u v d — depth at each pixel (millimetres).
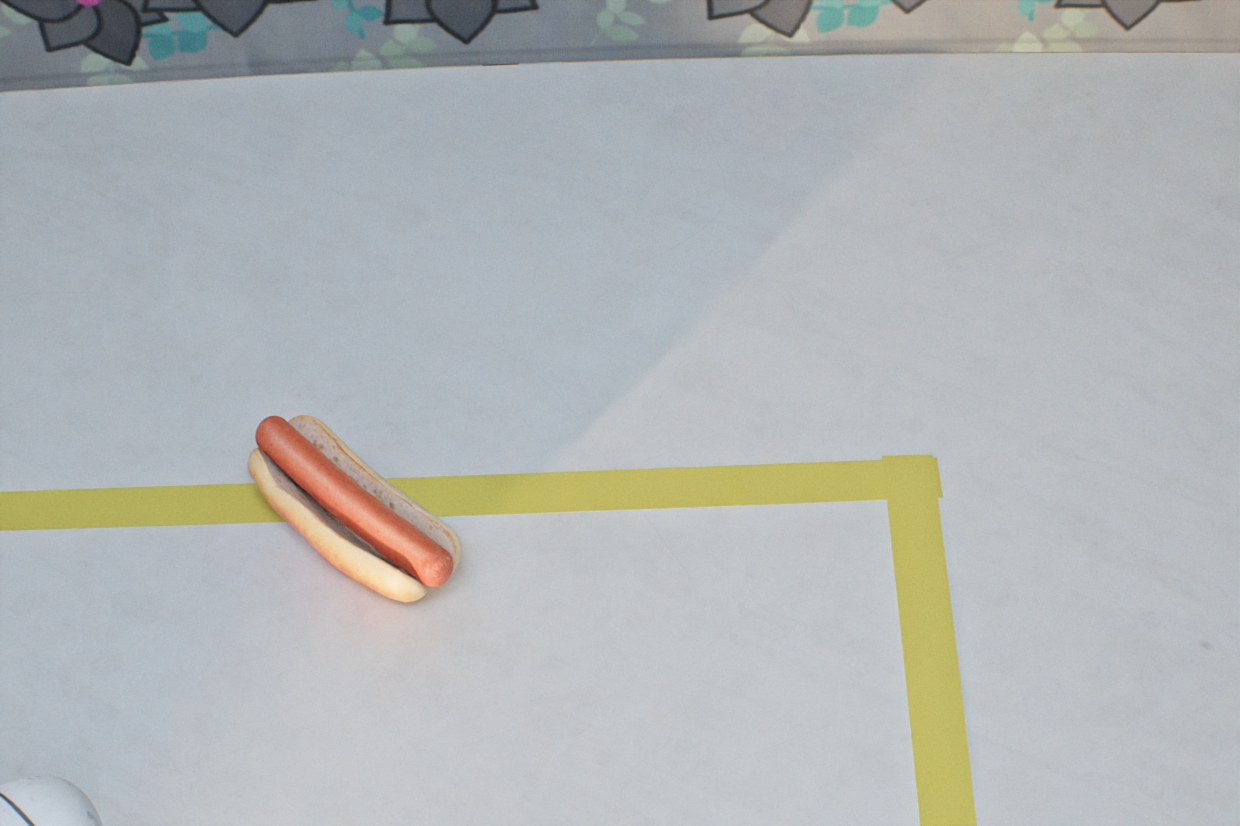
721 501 1067
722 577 1037
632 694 996
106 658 1014
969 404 1103
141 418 1111
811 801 956
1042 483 1069
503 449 1092
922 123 1241
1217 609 1016
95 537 1062
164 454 1095
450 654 1013
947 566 1038
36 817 422
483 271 1172
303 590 1038
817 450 1086
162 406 1116
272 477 1040
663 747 977
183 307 1161
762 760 971
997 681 994
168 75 1281
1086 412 1098
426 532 1026
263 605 1033
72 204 1217
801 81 1266
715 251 1177
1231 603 1018
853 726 981
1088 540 1045
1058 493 1064
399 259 1180
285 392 1120
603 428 1099
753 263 1171
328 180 1222
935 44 1276
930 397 1107
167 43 1262
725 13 1257
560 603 1030
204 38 1260
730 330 1140
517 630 1020
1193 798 949
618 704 992
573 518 1062
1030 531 1050
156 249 1191
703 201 1203
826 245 1178
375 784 968
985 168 1216
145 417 1111
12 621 1029
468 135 1243
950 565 1038
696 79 1269
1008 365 1119
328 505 1035
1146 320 1138
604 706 992
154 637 1022
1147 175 1210
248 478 1084
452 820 955
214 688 1003
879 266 1167
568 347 1135
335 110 1261
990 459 1079
